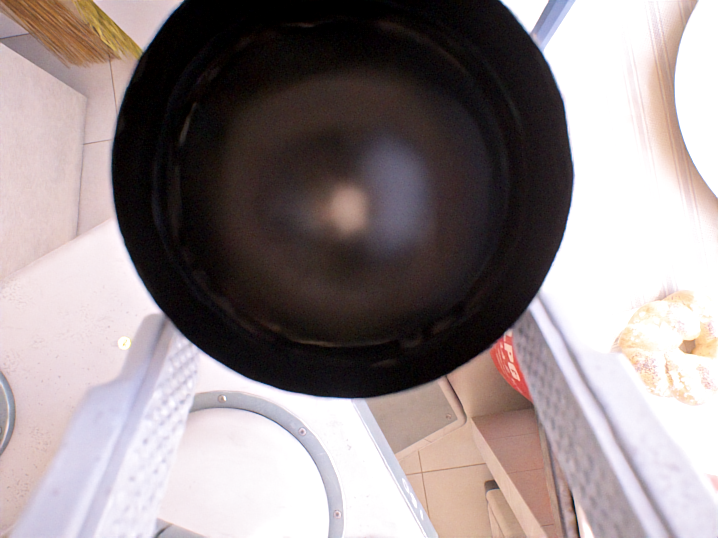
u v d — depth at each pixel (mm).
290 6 113
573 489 110
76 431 103
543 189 109
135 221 103
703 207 452
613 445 96
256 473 313
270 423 367
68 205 1310
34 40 1387
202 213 168
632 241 453
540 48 100
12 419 384
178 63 106
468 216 181
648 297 450
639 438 96
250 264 183
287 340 115
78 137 1337
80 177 1354
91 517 88
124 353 386
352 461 376
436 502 1289
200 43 108
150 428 108
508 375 1073
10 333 391
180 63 107
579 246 455
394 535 372
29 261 1179
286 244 197
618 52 461
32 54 1385
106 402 109
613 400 104
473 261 172
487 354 1301
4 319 391
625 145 457
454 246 184
